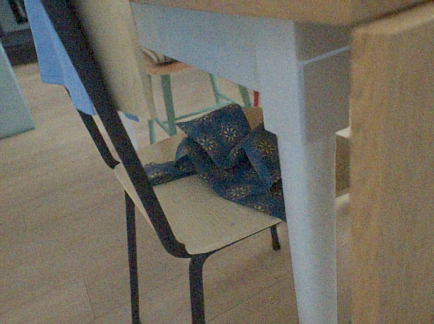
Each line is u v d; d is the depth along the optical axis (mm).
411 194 245
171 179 650
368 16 212
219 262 1107
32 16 490
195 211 562
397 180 234
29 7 486
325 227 425
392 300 280
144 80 349
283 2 250
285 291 981
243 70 437
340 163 610
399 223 251
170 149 757
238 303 972
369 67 206
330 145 383
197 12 491
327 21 222
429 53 206
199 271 515
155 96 2546
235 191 585
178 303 1004
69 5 382
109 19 338
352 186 252
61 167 1832
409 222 255
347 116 375
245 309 954
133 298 906
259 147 574
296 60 325
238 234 504
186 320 955
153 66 1366
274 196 552
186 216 555
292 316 916
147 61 1447
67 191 1620
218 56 481
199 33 507
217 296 1002
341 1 208
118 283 1104
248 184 592
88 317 1018
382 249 253
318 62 336
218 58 483
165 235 471
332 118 367
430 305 308
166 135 1959
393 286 274
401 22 202
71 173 1760
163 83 1402
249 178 608
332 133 374
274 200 545
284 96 356
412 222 257
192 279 518
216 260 1116
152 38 686
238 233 504
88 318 1015
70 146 2038
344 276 994
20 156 2028
